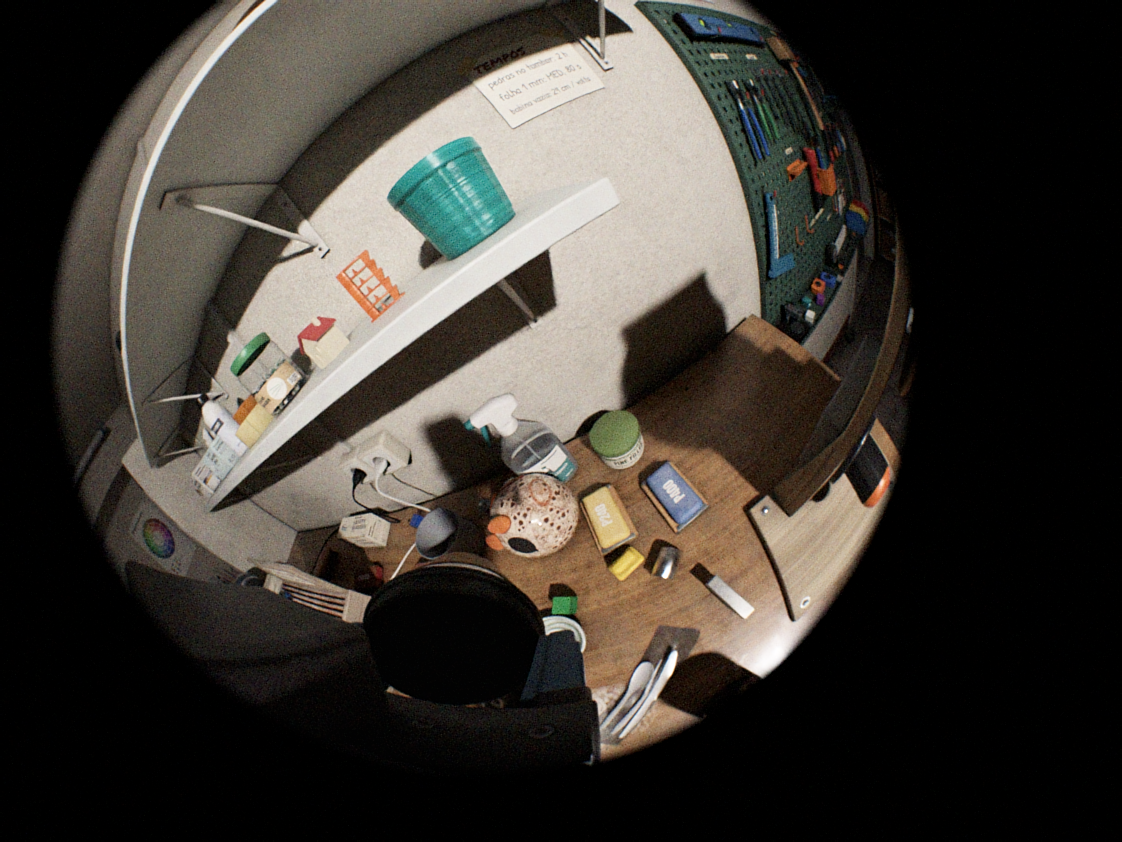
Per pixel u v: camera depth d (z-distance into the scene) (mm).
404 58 199
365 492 638
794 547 85
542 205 174
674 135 264
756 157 233
